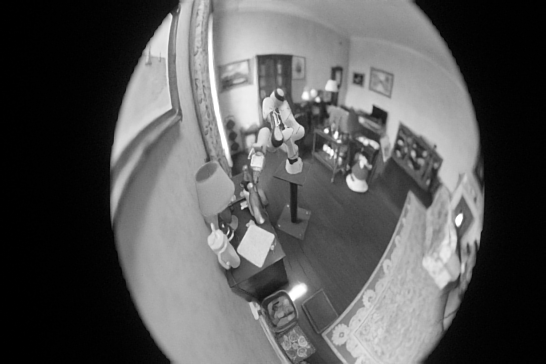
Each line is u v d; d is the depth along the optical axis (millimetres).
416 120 2146
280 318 946
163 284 112
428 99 1431
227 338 261
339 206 1993
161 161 250
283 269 909
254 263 672
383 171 2723
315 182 2377
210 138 898
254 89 2584
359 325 824
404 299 829
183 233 338
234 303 543
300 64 2801
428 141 1812
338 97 3997
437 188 1746
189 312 163
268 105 858
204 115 759
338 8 1285
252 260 683
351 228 1711
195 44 352
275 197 2113
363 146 2286
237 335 345
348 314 945
